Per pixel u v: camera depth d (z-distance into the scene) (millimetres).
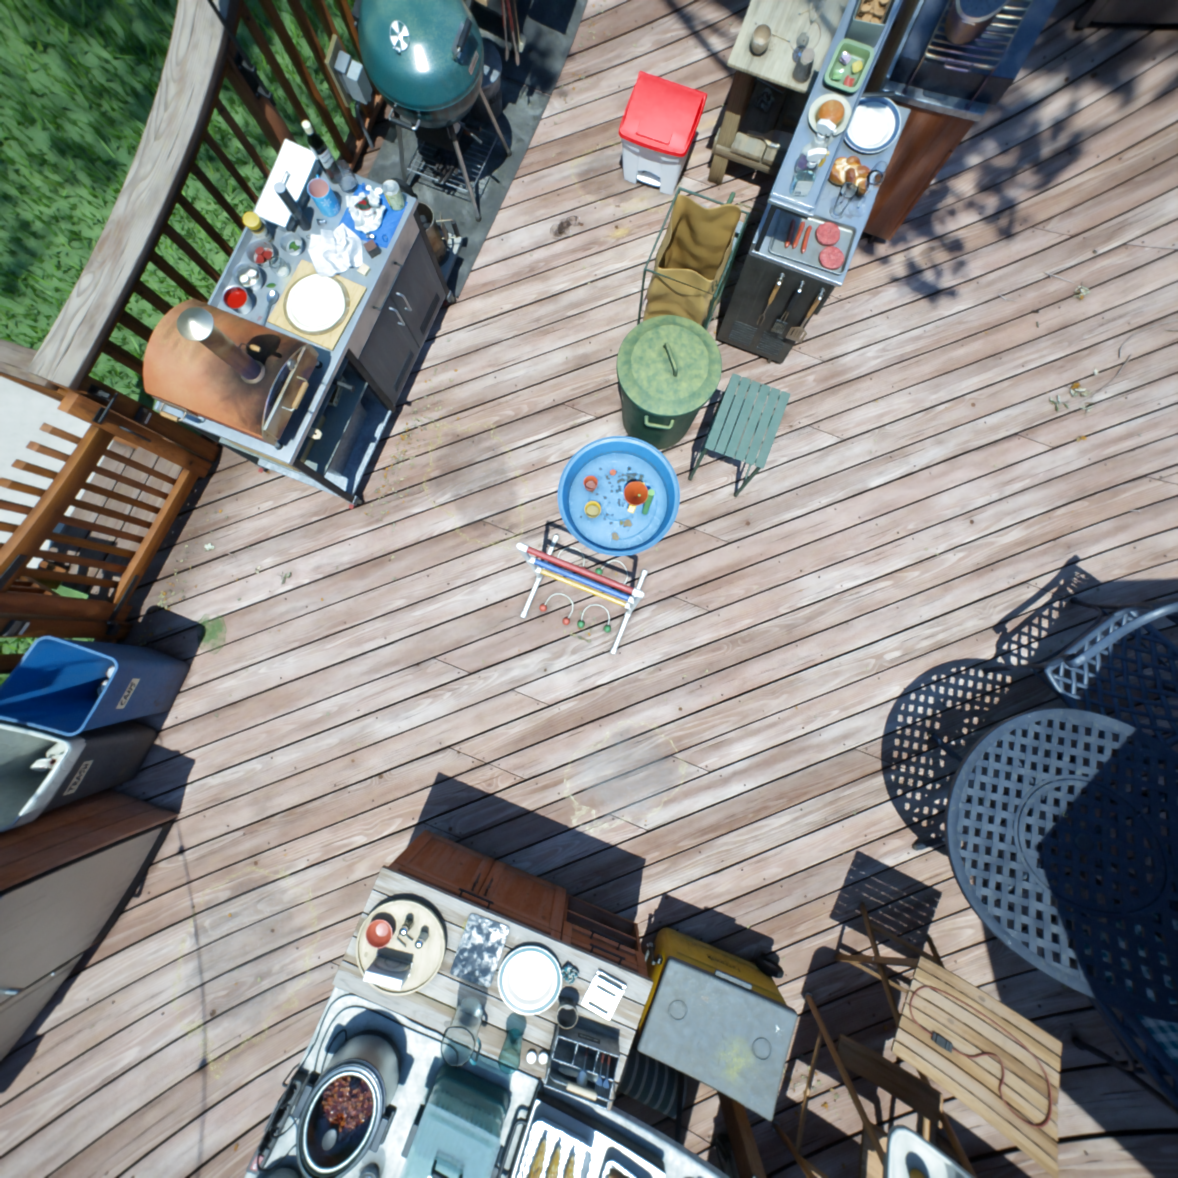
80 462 2902
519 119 4035
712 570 3672
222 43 2947
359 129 3864
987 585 3668
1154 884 2793
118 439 4207
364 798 3501
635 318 3869
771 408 3151
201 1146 3310
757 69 3209
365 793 3505
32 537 2870
